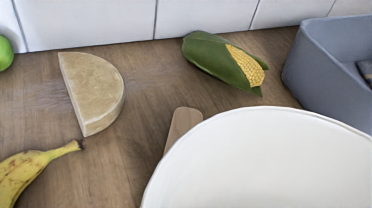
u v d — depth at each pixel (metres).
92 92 0.355
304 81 0.412
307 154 0.191
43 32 0.417
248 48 0.528
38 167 0.282
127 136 0.349
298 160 0.197
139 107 0.386
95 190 0.295
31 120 0.347
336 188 0.192
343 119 0.360
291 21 0.597
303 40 0.397
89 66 0.388
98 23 0.439
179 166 0.159
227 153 0.193
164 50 0.487
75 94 0.347
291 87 0.442
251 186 0.227
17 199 0.278
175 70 0.453
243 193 0.234
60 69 0.418
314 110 0.404
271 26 0.586
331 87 0.367
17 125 0.339
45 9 0.395
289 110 0.175
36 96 0.375
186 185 0.188
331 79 0.364
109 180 0.305
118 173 0.312
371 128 0.342
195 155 0.170
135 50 0.476
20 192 0.267
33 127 0.340
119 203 0.289
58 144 0.328
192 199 0.214
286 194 0.221
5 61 0.376
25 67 0.411
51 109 0.363
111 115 0.345
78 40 0.447
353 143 0.171
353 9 0.645
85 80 0.367
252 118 0.173
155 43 0.498
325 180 0.195
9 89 0.377
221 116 0.164
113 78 0.380
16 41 0.412
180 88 0.424
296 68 0.422
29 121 0.345
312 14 0.606
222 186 0.223
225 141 0.181
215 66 0.418
